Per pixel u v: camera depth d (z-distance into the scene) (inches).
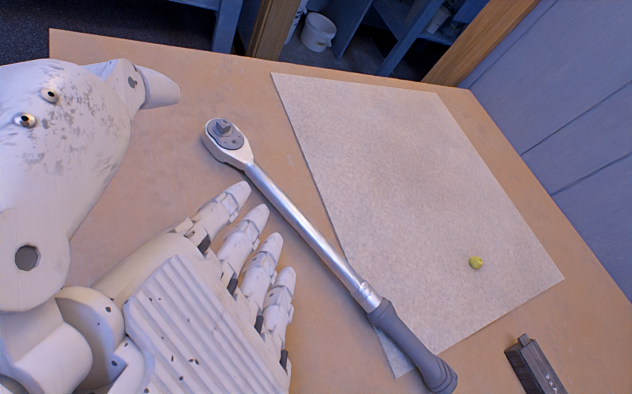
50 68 2.17
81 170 2.24
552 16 21.13
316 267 11.07
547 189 22.29
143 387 2.31
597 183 19.93
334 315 10.40
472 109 24.42
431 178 16.79
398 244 13.17
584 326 15.84
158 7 68.29
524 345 12.33
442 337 11.61
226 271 5.00
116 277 3.04
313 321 9.98
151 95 3.56
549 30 21.34
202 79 13.61
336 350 9.80
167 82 4.00
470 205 17.01
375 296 10.31
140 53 12.88
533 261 16.73
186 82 13.11
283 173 12.73
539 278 16.15
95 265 8.27
